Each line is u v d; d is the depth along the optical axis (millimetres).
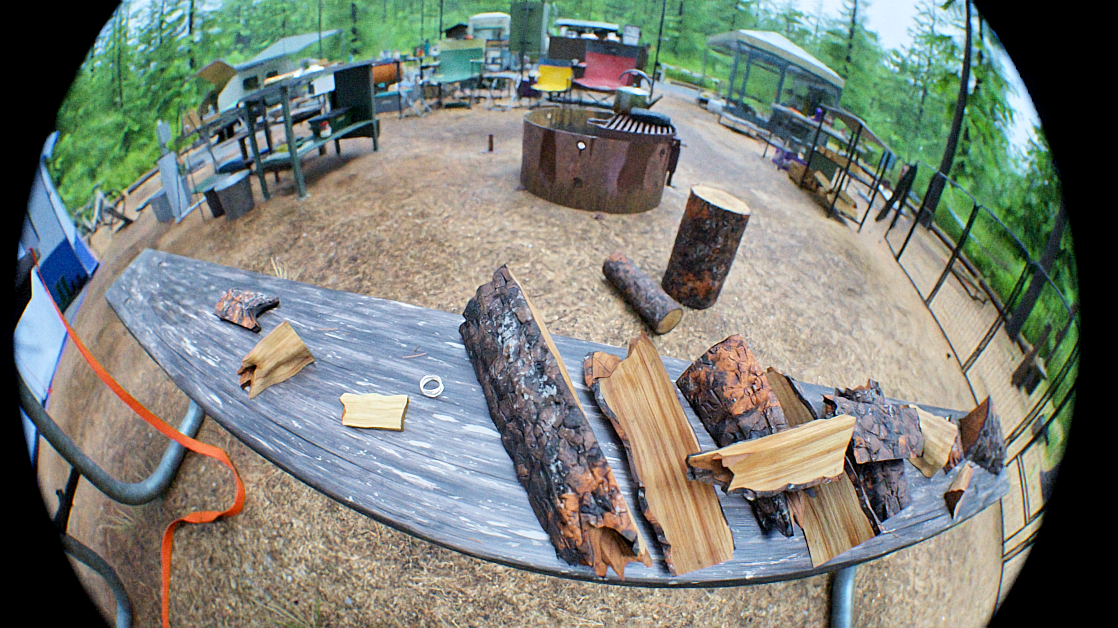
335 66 1390
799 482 179
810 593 436
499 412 273
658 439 246
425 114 3171
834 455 181
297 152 1504
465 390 307
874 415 214
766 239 1585
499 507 233
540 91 4233
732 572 192
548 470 216
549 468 216
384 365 317
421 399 295
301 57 15446
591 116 1878
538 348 255
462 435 274
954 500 158
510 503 236
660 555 209
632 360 286
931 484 202
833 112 1923
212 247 1259
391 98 3445
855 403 229
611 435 284
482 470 254
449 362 328
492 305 296
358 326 350
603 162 1365
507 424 257
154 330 296
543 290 1111
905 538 166
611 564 180
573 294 1108
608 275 1121
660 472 233
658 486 228
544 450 221
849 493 181
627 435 264
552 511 211
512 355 266
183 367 266
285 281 399
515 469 246
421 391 301
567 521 194
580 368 334
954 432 191
